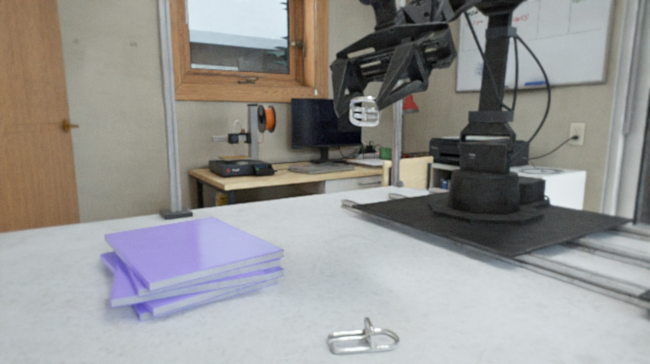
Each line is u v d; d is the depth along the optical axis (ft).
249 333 1.357
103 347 1.281
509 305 1.557
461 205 2.602
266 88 8.303
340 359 1.212
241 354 1.238
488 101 2.612
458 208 2.622
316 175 6.909
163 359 1.216
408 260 2.040
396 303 1.572
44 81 5.475
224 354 1.239
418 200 3.074
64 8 6.386
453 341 1.309
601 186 6.738
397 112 4.050
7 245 2.301
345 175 7.179
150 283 1.409
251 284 1.669
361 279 1.803
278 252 1.730
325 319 1.449
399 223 2.648
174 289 1.494
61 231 2.575
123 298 1.433
